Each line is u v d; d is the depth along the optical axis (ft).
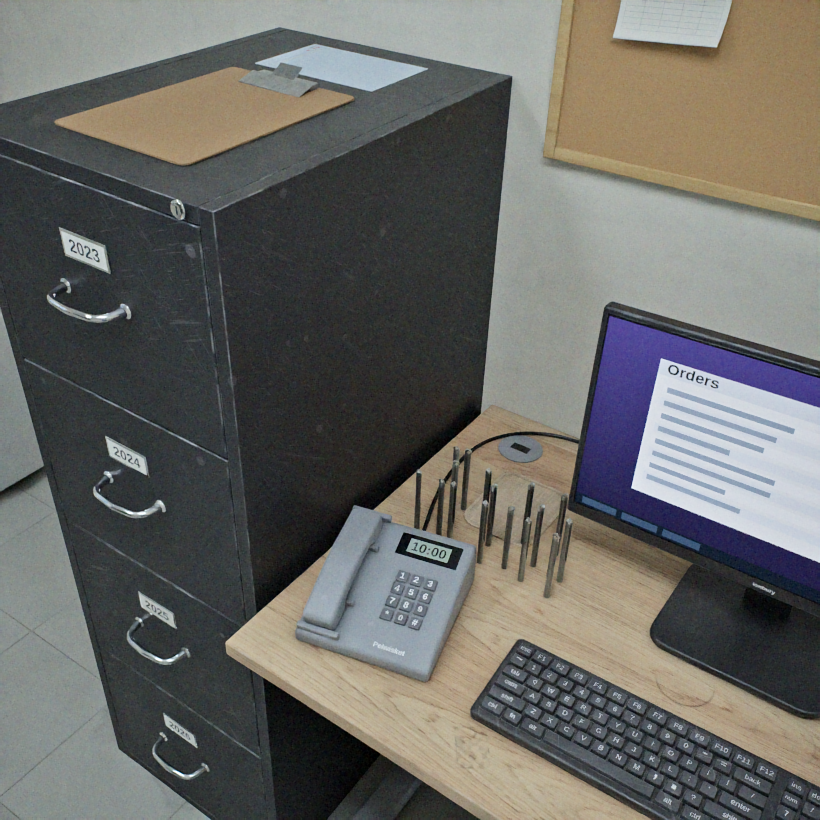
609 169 4.309
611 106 4.179
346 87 4.242
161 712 5.557
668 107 4.034
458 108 4.131
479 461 5.067
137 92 4.114
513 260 4.947
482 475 4.968
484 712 3.691
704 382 3.552
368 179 3.759
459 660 3.953
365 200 3.795
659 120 4.083
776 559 3.696
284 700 4.839
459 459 5.051
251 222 3.270
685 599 4.210
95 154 3.493
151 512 4.262
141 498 4.393
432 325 4.677
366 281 4.022
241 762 5.206
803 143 3.790
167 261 3.374
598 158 4.316
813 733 3.702
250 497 3.890
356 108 4.001
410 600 4.032
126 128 3.705
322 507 4.427
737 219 4.141
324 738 5.444
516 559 4.453
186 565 4.455
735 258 4.231
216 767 5.459
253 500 3.917
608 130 4.240
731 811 3.368
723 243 4.230
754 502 3.645
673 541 3.947
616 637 4.073
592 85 4.184
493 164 4.589
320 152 3.567
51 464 4.801
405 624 3.963
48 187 3.590
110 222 3.464
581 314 4.859
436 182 4.204
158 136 3.639
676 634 4.041
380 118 3.900
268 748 4.905
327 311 3.858
